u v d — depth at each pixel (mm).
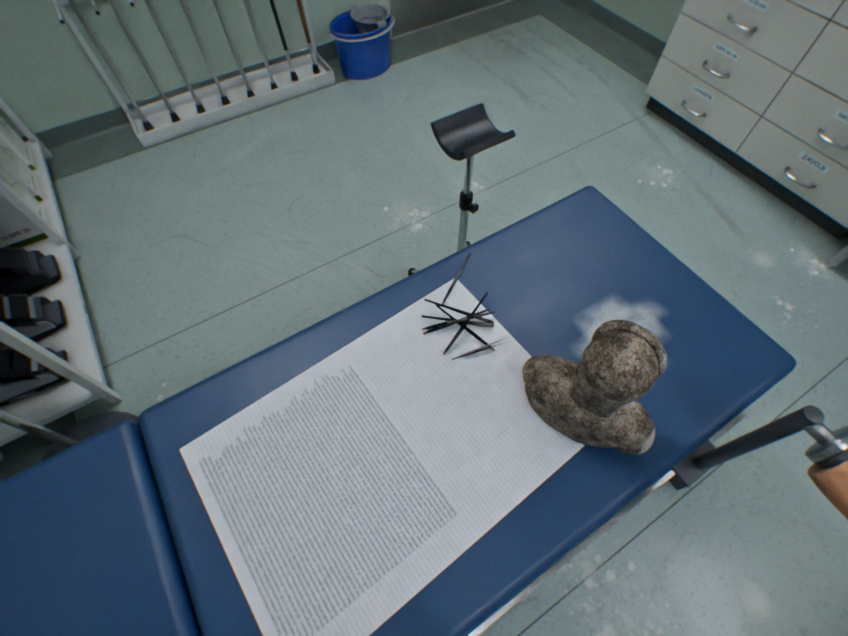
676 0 2522
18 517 773
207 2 2209
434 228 2033
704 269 1918
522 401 888
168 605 707
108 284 1861
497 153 2306
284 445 840
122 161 2260
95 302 1814
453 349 948
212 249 1962
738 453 774
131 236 1999
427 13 2889
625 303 1012
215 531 763
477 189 2167
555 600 1286
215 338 1729
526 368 838
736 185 2191
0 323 1149
